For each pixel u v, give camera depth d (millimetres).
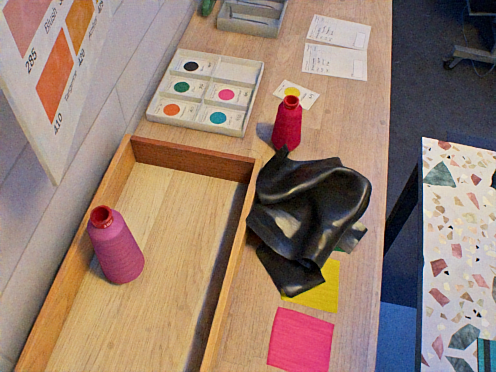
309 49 1052
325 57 1037
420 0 2713
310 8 1154
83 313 670
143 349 643
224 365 638
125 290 694
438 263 682
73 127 445
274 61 1025
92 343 644
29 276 600
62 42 407
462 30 2549
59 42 400
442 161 800
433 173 783
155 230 758
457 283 663
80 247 673
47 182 607
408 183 913
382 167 856
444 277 668
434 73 2310
